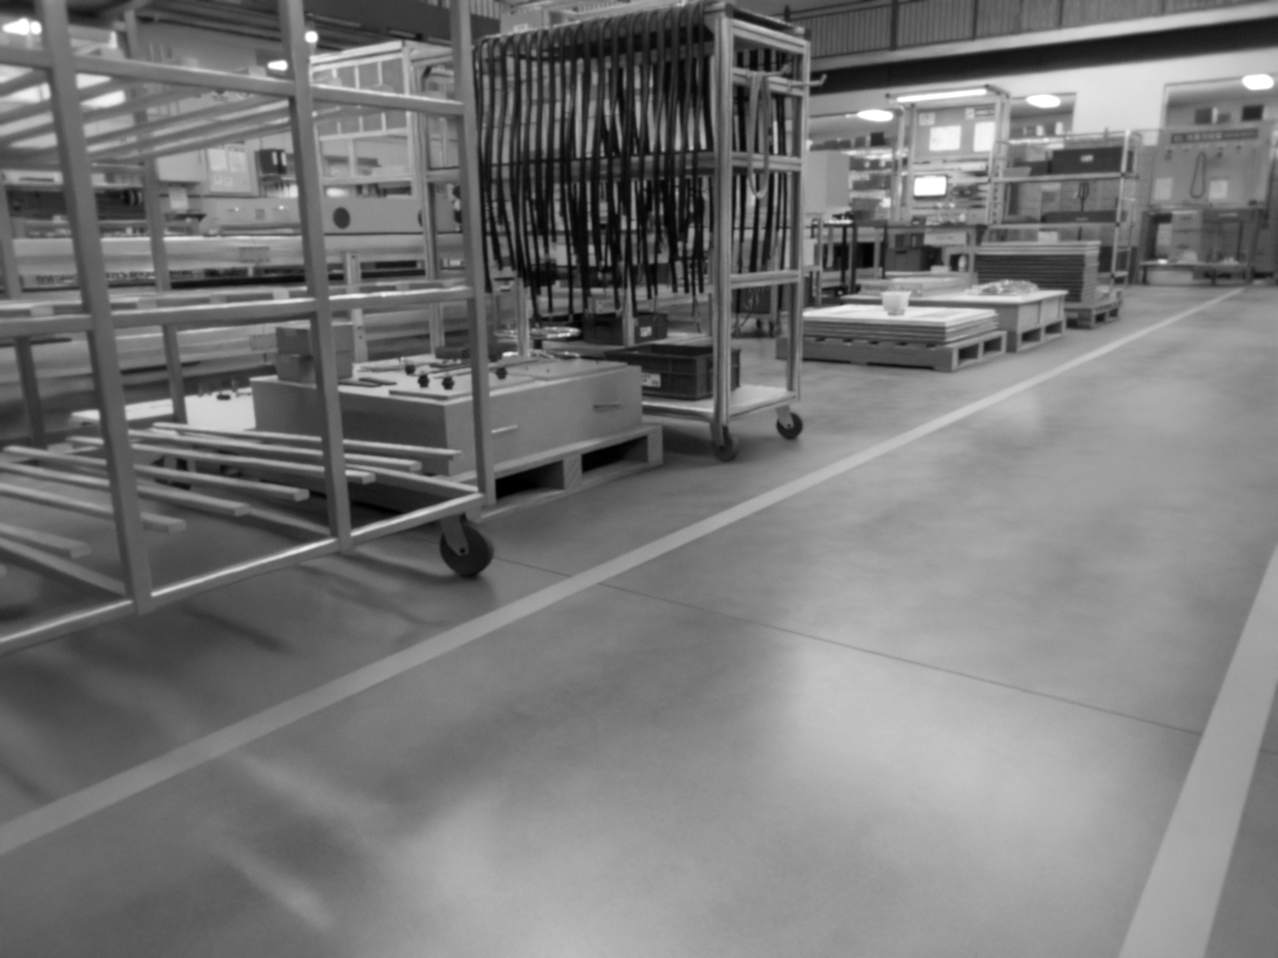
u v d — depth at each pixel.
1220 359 5.486
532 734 1.509
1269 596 2.021
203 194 12.357
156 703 1.630
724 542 2.419
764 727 1.520
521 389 2.746
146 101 1.817
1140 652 1.768
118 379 1.504
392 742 1.492
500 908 1.123
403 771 1.411
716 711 1.572
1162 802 1.311
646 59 3.001
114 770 1.428
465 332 7.610
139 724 1.561
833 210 9.684
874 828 1.262
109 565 2.318
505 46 3.325
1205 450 3.317
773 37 3.133
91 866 1.212
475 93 3.475
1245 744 1.453
